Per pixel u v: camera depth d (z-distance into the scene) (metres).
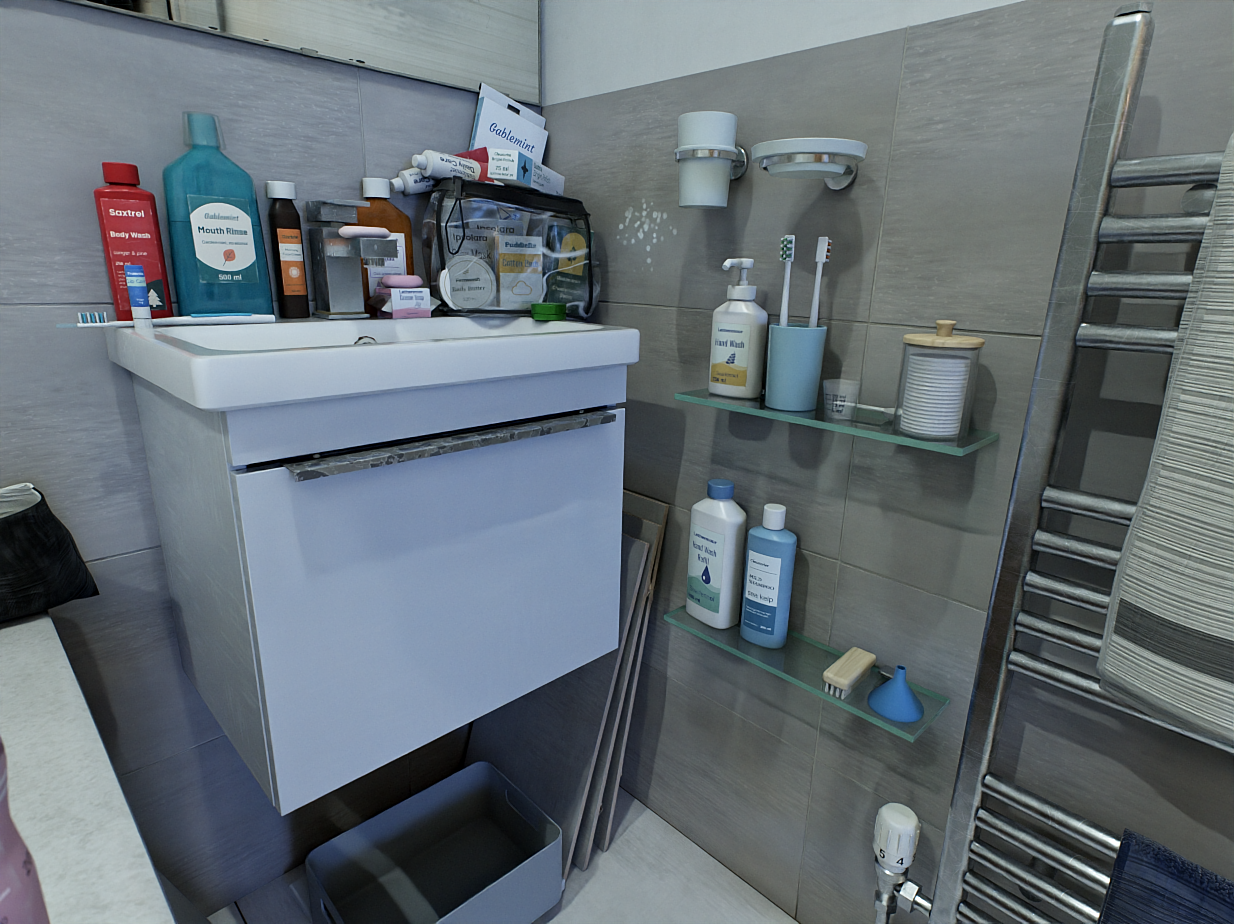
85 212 0.766
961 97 0.699
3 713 0.564
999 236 0.697
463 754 1.329
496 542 0.814
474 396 0.748
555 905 1.074
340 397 0.639
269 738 0.678
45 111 0.727
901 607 0.843
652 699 1.206
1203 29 0.568
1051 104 0.647
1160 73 0.591
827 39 0.791
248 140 0.858
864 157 0.727
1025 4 0.648
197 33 0.801
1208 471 0.525
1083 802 0.738
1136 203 0.617
